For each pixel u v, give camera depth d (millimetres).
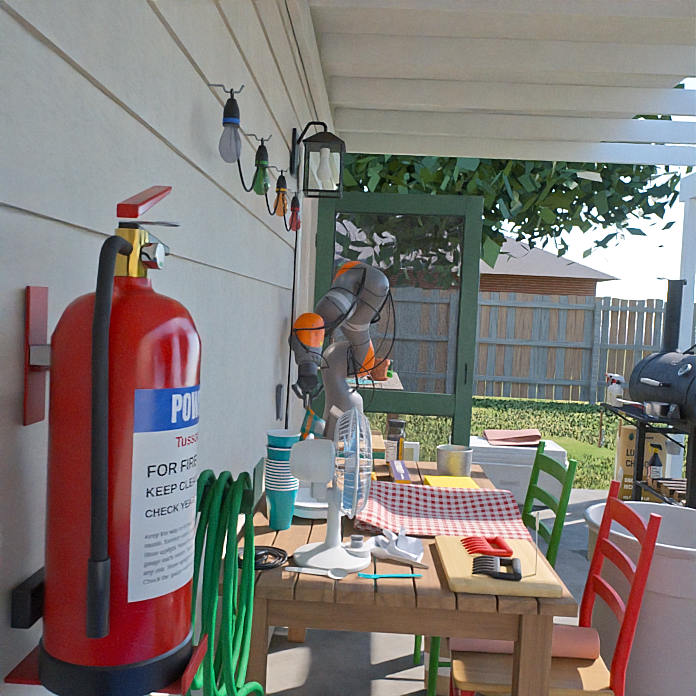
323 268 3988
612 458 7073
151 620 663
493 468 5121
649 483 4859
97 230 856
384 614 1598
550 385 11915
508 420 9449
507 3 2692
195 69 1303
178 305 692
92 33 820
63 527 649
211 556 1162
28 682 678
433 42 3306
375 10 2734
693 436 4152
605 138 4488
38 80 706
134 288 682
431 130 4525
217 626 1722
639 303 11806
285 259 2738
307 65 2958
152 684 665
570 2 2684
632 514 1891
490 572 1581
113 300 652
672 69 3273
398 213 3954
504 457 5111
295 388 2629
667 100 3872
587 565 3915
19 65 668
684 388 4220
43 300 716
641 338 11830
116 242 643
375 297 2898
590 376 11826
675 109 3873
